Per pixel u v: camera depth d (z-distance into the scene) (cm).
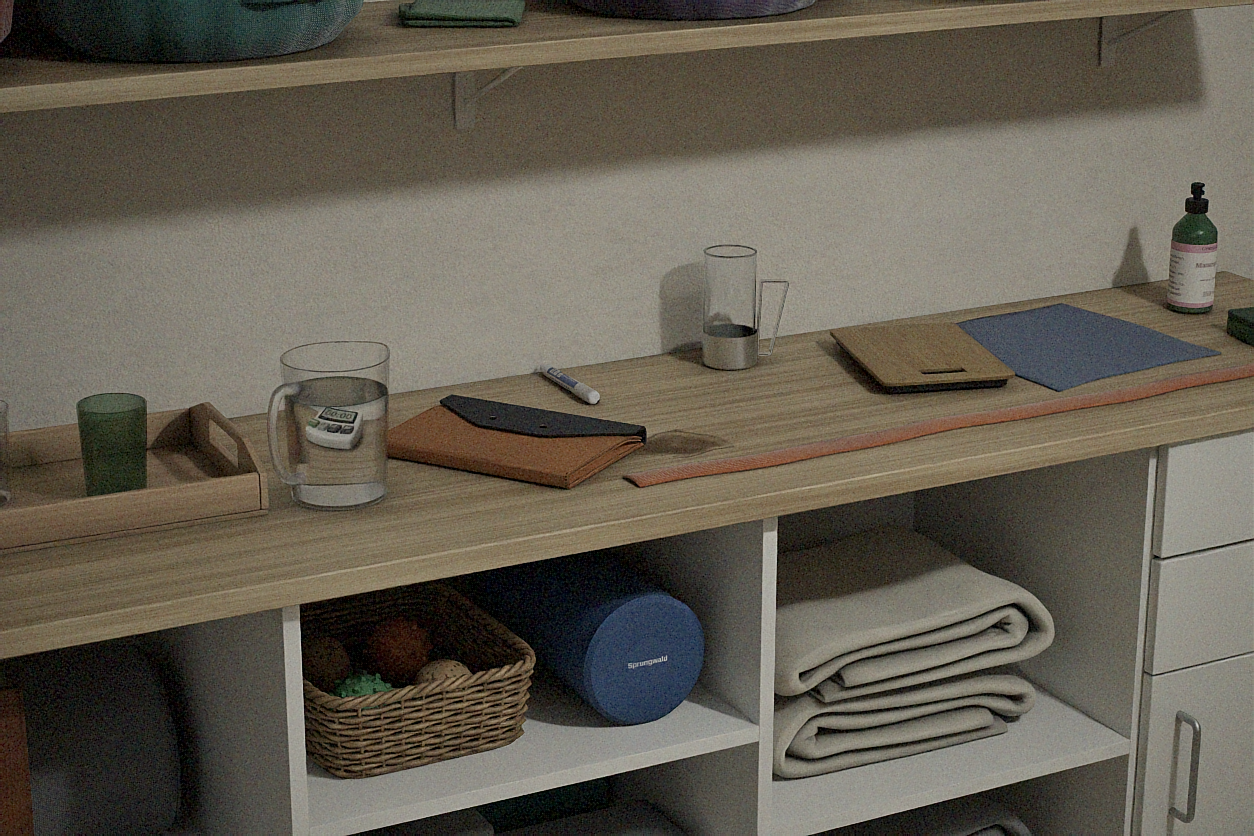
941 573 305.7
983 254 335.2
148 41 243.1
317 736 263.6
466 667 274.7
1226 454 296.4
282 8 243.7
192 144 279.5
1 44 256.7
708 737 274.2
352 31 264.2
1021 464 280.4
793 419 289.5
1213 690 305.9
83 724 266.6
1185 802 308.8
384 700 260.7
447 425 280.3
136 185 277.7
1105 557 303.7
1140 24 337.4
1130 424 288.0
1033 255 339.2
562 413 283.0
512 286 303.2
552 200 302.7
